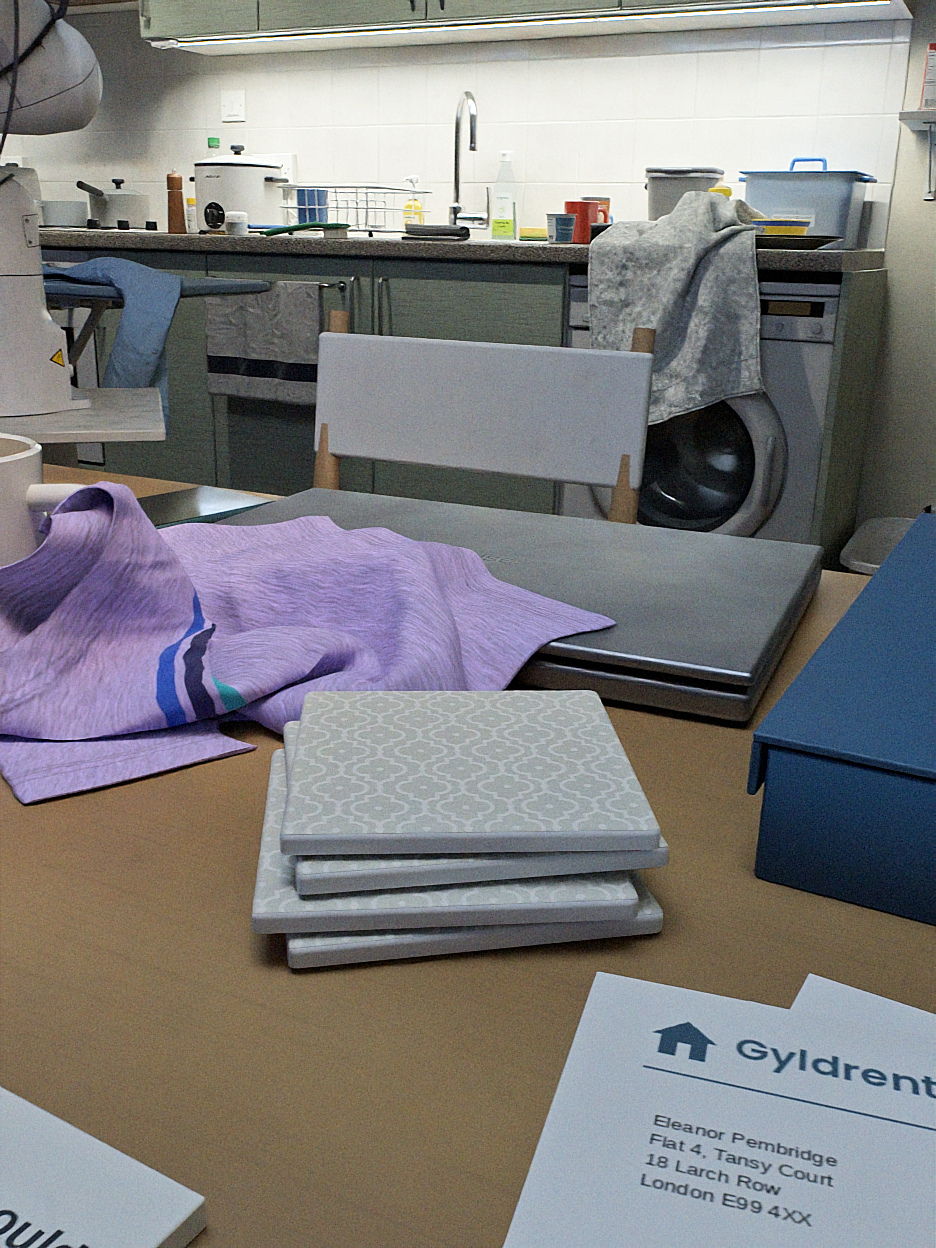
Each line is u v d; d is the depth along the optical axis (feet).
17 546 1.470
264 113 11.334
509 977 0.964
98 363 10.686
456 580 1.718
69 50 3.748
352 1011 0.917
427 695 1.276
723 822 1.231
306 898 0.976
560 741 1.167
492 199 10.549
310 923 0.961
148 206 11.710
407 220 10.571
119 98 12.028
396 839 0.983
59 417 3.969
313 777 1.077
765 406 8.107
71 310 10.644
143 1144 0.779
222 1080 0.839
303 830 0.981
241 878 1.102
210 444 10.369
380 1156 0.773
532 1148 0.783
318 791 1.050
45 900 1.058
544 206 10.355
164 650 1.451
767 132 9.380
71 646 1.437
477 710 1.239
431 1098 0.826
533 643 1.531
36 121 3.817
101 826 1.192
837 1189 0.735
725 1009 0.905
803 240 7.849
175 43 10.531
